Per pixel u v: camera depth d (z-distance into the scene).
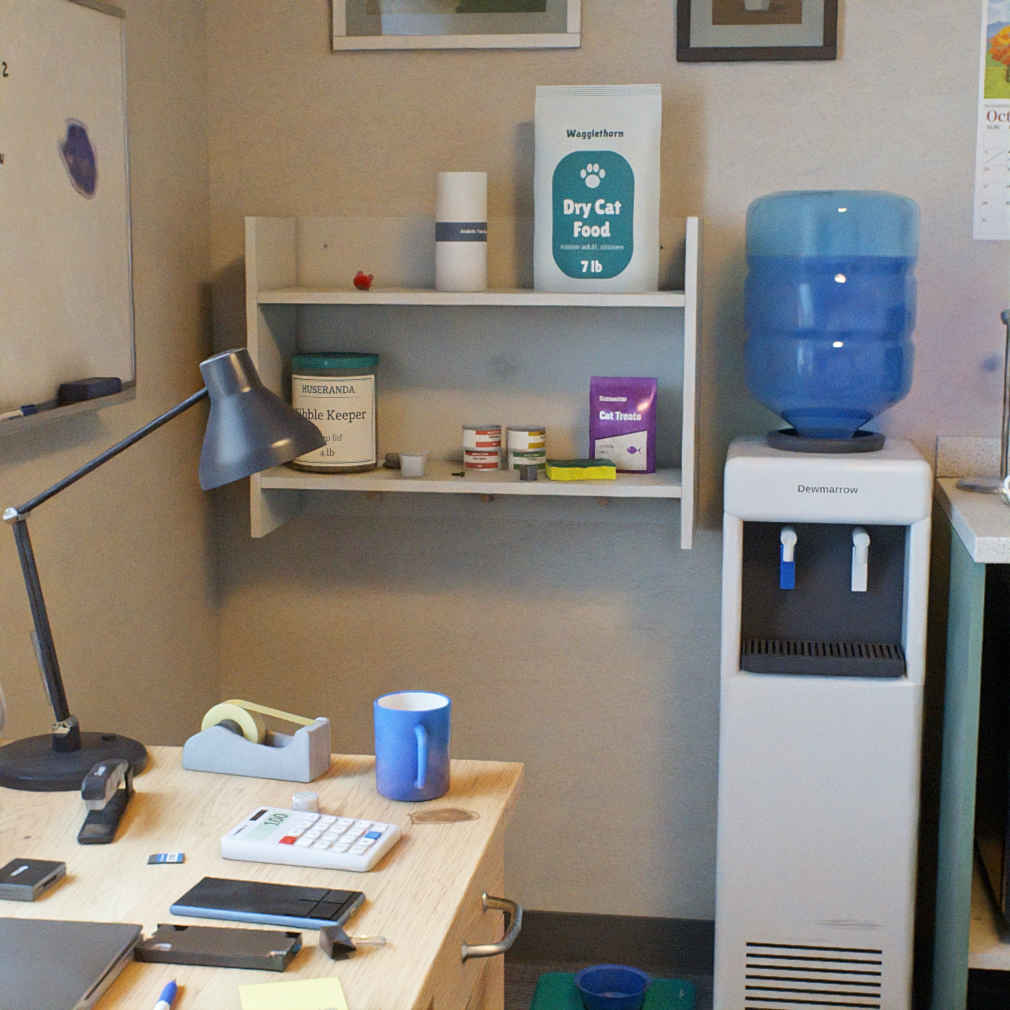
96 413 2.612
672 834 3.171
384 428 3.121
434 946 1.439
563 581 3.129
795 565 2.813
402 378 3.103
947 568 2.768
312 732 1.860
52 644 1.901
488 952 1.674
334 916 1.477
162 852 1.654
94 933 1.412
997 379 2.969
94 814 1.736
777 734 2.748
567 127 2.869
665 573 3.101
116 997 1.343
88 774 1.701
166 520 2.932
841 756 2.739
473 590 3.155
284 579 3.203
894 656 2.719
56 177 2.409
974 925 2.649
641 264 2.862
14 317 2.286
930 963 2.880
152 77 2.814
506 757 3.194
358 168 3.070
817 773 2.748
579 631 3.139
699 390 2.975
